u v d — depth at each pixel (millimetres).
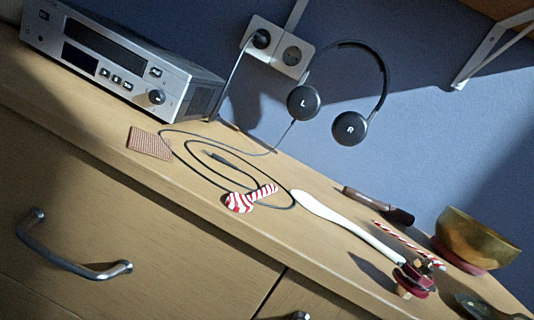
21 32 435
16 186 352
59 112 309
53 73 403
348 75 624
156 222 331
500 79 578
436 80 597
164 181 301
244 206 320
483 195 645
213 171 372
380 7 578
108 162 306
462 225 529
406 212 622
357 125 536
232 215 299
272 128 684
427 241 618
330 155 679
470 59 570
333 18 598
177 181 303
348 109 643
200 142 451
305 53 586
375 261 376
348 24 596
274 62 601
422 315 308
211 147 458
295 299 328
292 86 650
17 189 353
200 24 646
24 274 392
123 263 351
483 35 562
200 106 509
